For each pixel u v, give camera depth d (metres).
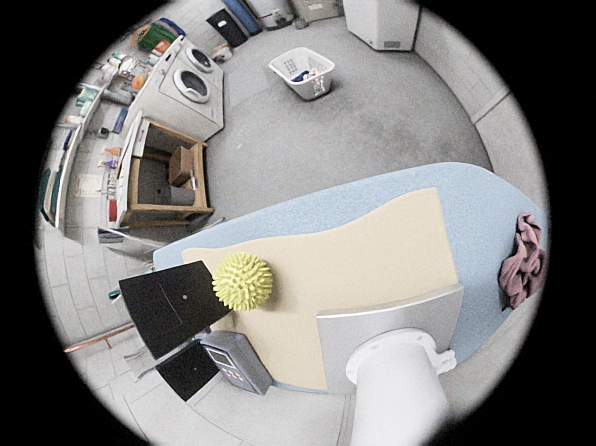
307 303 0.173
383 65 0.705
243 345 0.192
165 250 0.285
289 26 0.926
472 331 0.084
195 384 0.171
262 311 0.196
